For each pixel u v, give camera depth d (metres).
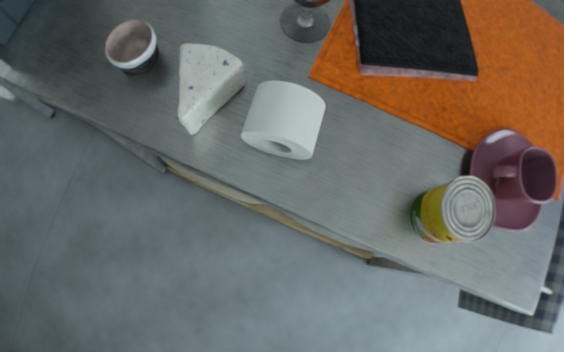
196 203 1.390
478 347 1.286
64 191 1.392
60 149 1.425
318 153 0.491
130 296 1.321
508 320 0.556
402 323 1.311
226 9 0.532
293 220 1.231
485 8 0.541
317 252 1.361
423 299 1.328
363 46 0.501
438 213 0.386
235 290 1.332
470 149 0.492
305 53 0.518
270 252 1.359
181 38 0.522
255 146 0.474
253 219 1.381
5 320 1.278
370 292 1.334
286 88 0.412
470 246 0.469
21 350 1.256
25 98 1.210
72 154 1.421
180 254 1.354
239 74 0.460
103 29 0.527
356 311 1.320
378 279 1.343
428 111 0.501
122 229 1.368
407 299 1.328
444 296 1.329
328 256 1.358
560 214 0.478
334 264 1.353
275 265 1.351
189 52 0.443
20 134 1.437
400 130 0.499
